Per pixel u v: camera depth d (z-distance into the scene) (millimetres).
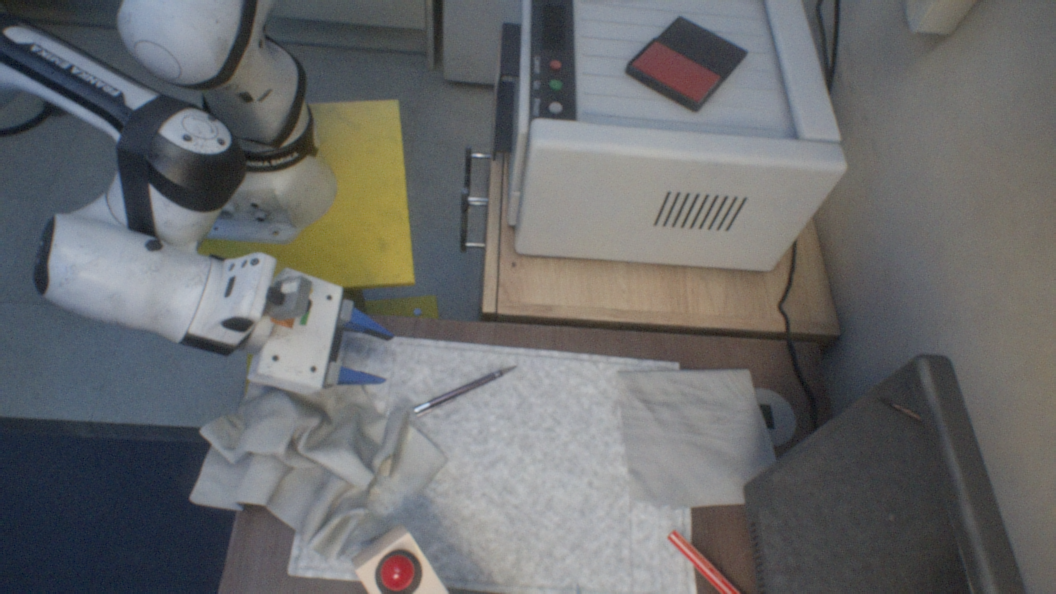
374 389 831
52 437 1490
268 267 636
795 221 896
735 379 876
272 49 794
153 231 649
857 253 944
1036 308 638
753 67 939
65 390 1544
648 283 984
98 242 598
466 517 764
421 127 2036
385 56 2174
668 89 881
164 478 1467
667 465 810
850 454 499
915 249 820
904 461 438
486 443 809
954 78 771
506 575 737
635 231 923
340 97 2068
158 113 614
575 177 833
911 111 845
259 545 735
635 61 902
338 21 2011
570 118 841
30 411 1514
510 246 995
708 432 839
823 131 835
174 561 1387
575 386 856
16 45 597
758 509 649
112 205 654
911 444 432
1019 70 677
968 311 725
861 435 487
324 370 711
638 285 981
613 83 899
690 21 961
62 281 585
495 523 764
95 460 1473
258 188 882
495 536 757
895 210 864
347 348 855
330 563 728
